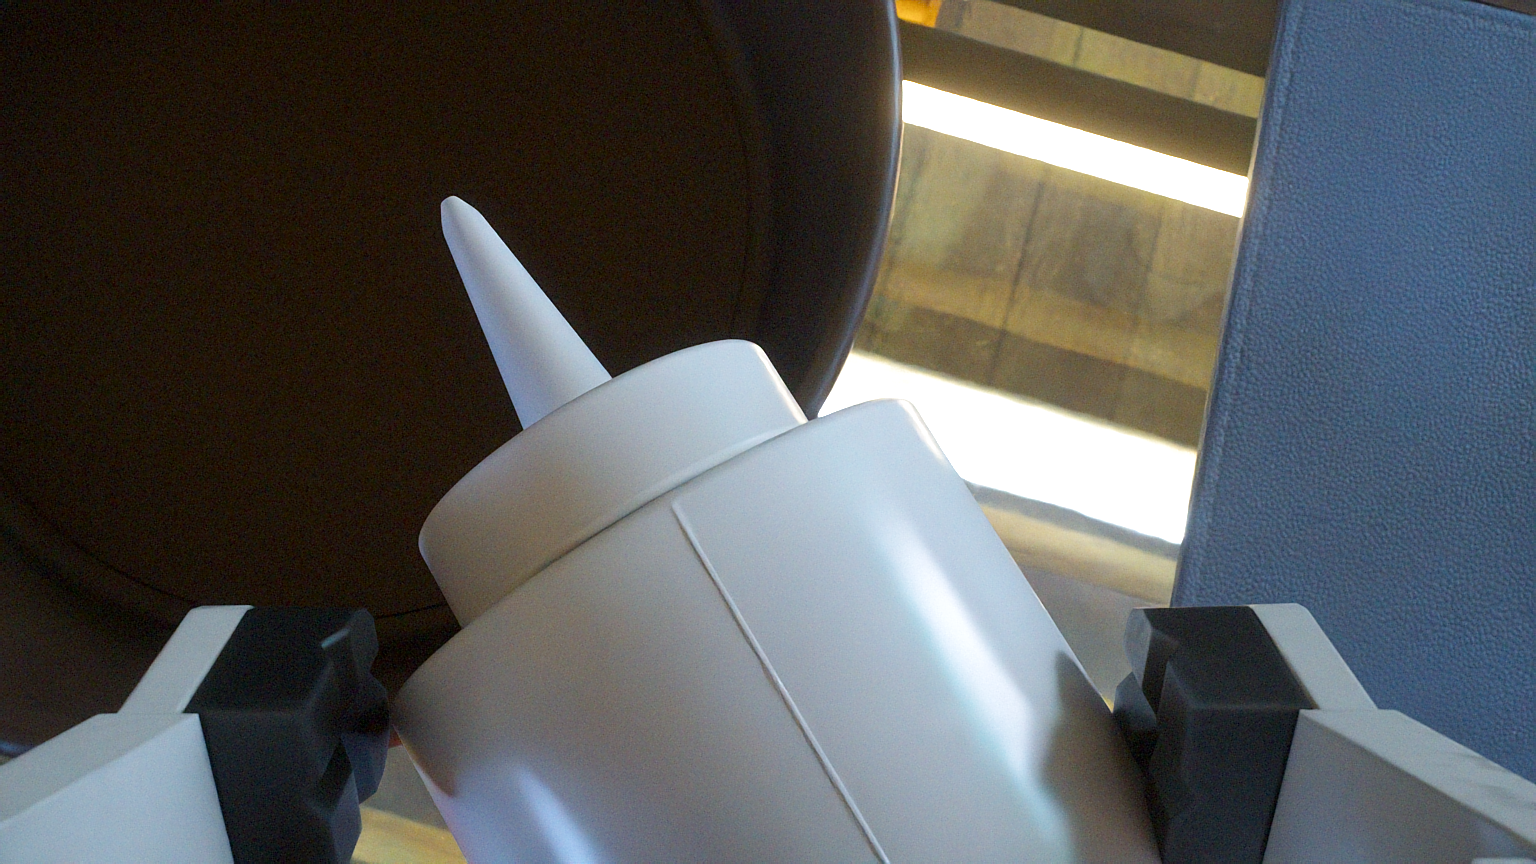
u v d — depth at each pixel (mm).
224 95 260
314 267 255
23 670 200
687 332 255
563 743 100
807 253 225
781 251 251
